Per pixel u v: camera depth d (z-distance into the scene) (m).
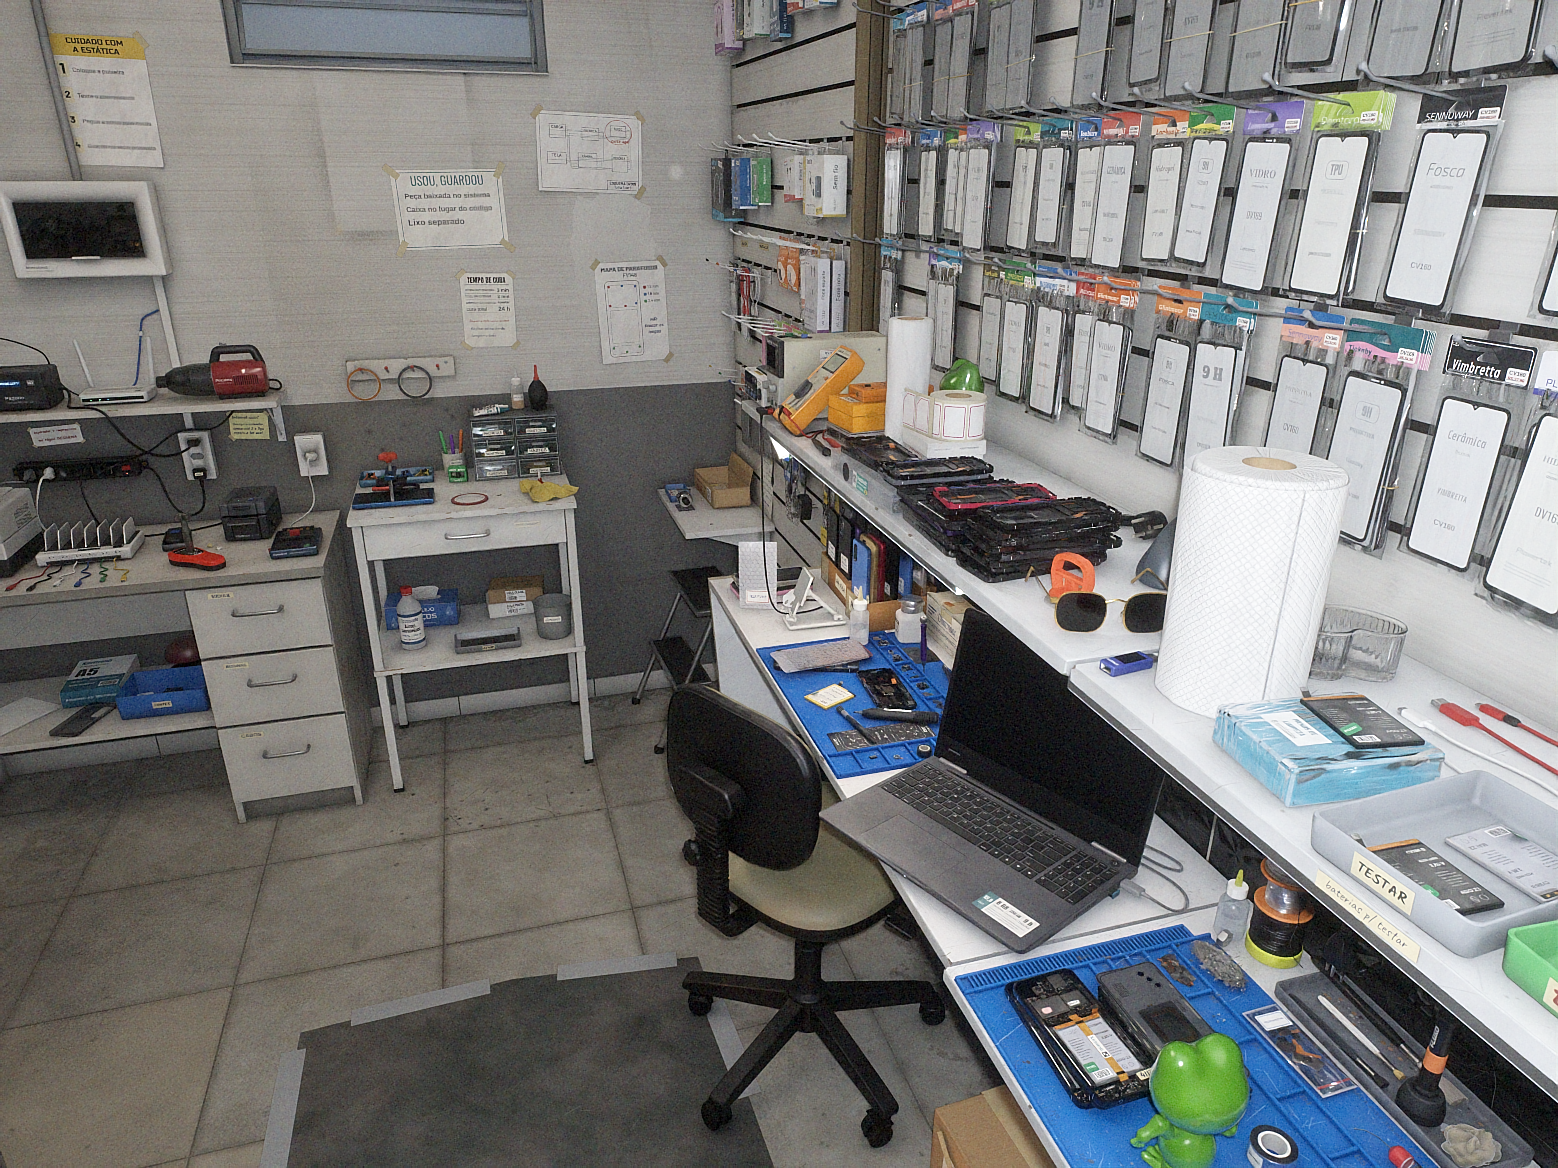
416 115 2.784
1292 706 0.860
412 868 2.691
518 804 2.963
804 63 2.366
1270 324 1.162
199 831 2.837
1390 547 1.039
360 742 3.041
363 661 3.288
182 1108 2.004
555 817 2.905
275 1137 1.944
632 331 3.158
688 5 2.880
